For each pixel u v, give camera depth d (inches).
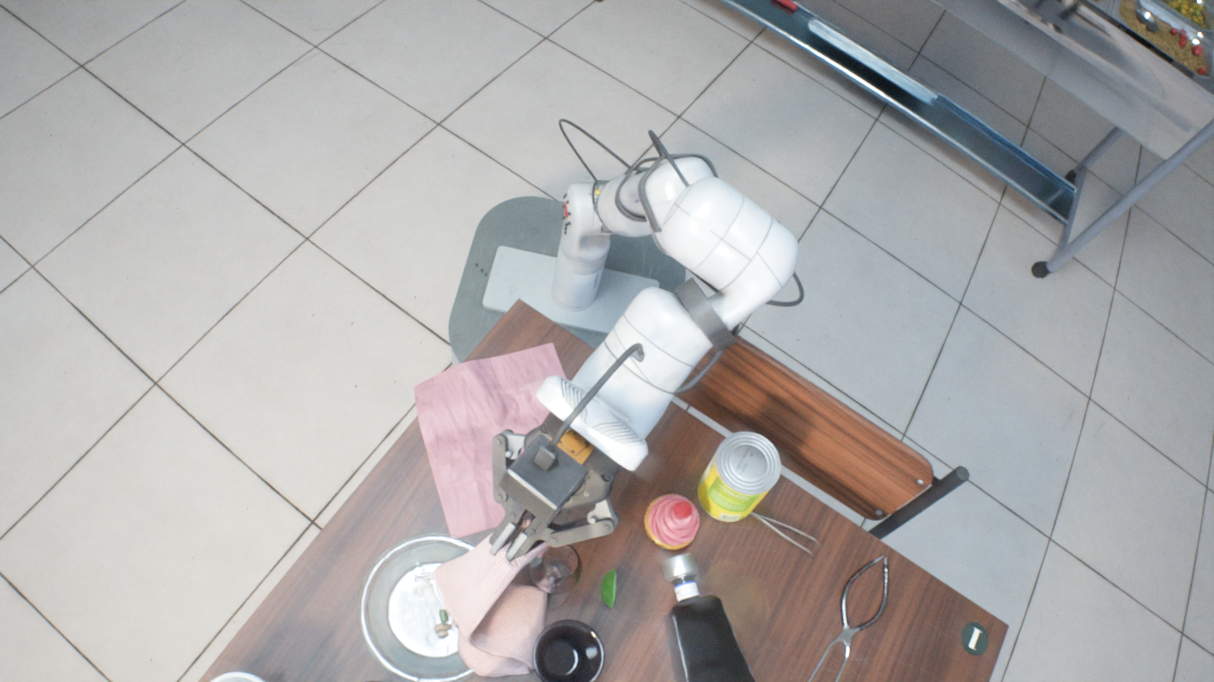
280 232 70.12
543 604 30.44
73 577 52.09
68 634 50.15
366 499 31.88
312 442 61.47
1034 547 69.76
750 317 75.81
